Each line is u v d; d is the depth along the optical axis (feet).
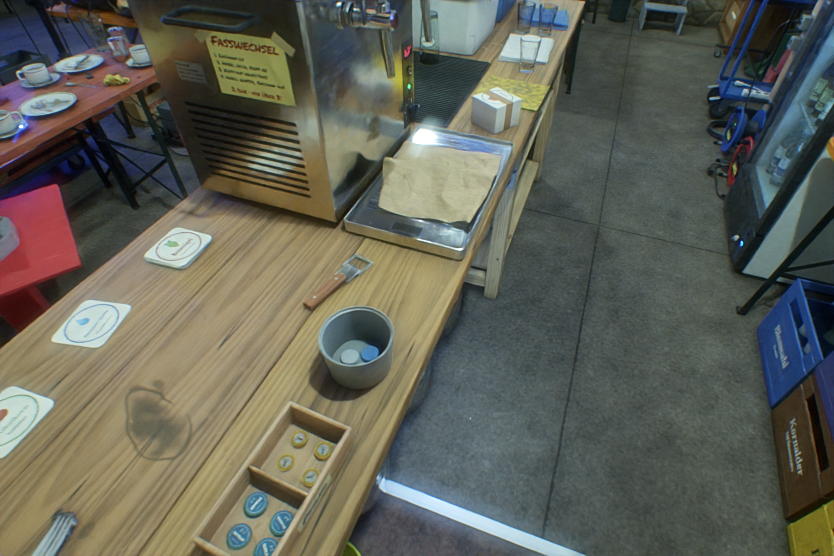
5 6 16.824
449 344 6.293
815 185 5.938
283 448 2.055
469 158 3.586
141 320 2.577
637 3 16.054
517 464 5.143
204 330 2.533
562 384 5.866
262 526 1.829
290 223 3.185
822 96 6.325
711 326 6.539
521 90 4.693
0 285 4.129
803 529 4.389
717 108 10.857
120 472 1.987
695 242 7.818
